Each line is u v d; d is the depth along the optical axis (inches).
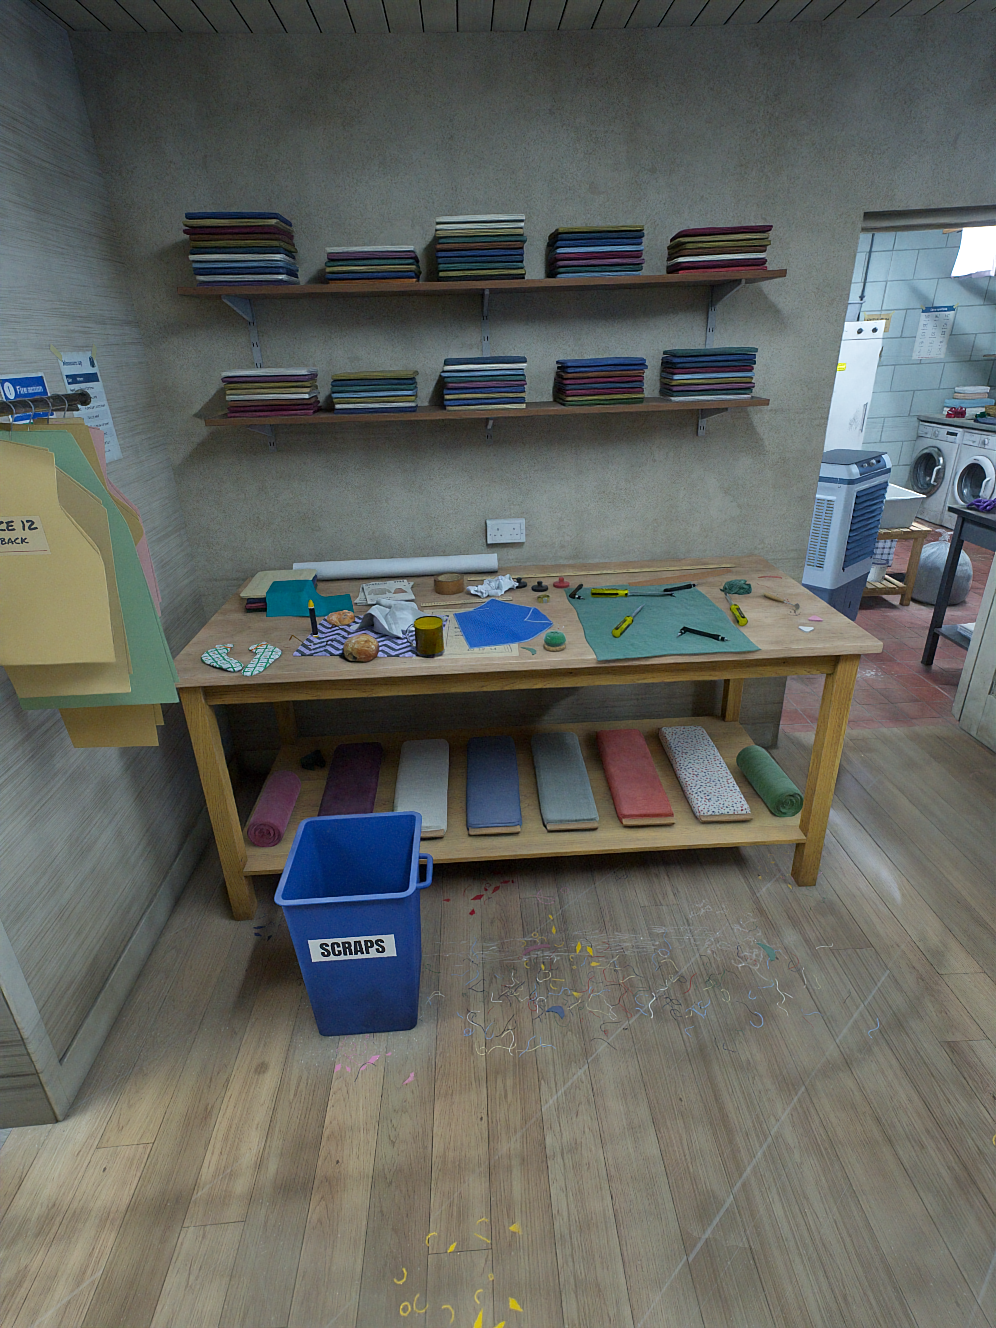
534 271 93.03
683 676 80.65
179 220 88.87
